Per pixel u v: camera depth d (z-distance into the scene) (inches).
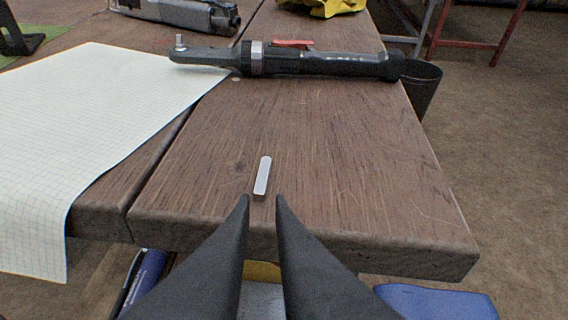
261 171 8.47
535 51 125.46
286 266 2.97
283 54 12.91
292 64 13.08
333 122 11.20
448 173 61.67
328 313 1.99
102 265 33.70
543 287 43.30
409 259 7.59
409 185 8.79
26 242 8.01
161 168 8.75
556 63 115.70
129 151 9.19
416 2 185.85
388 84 14.00
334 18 22.22
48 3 21.05
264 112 11.47
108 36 16.75
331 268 2.62
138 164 8.83
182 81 12.95
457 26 148.58
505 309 40.51
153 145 9.55
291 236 3.38
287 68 13.19
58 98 11.36
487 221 52.31
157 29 18.12
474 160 65.54
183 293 2.19
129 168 8.68
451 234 7.50
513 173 62.85
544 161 66.69
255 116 11.21
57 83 12.23
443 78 98.66
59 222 7.65
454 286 42.65
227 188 8.29
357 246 7.45
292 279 2.57
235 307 2.75
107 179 8.29
